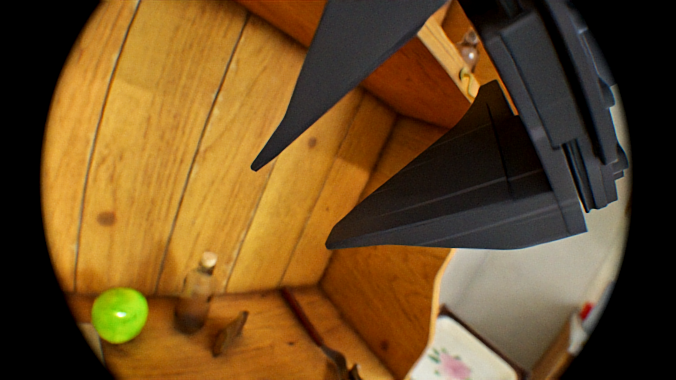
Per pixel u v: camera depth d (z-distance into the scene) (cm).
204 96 25.6
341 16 5.3
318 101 6.7
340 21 5.4
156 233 28.0
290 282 45.1
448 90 22.3
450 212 7.5
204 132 27.1
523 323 126.6
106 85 20.1
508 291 135.9
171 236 29.3
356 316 42.6
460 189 8.0
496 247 7.4
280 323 36.9
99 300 21.2
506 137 8.7
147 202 26.2
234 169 30.8
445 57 17.9
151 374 21.6
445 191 8.4
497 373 71.8
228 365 27.0
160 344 25.3
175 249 30.1
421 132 40.9
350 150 40.9
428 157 10.9
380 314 39.5
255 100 29.0
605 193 5.9
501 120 9.7
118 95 21.0
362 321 41.6
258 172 32.9
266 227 37.1
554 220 6.2
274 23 25.4
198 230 31.0
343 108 36.8
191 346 27.0
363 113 39.4
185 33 22.3
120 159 23.1
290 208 38.4
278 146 8.1
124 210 25.0
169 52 22.2
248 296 39.3
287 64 29.5
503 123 9.5
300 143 34.9
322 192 41.0
